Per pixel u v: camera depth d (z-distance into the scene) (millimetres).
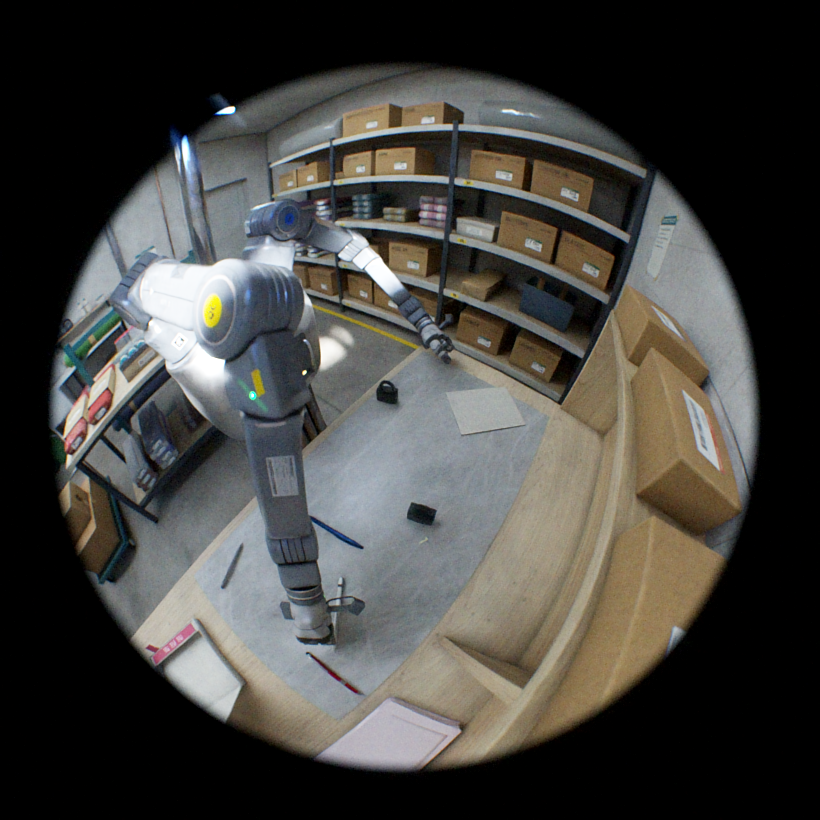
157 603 769
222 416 454
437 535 510
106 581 661
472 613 401
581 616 113
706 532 122
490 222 1471
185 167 169
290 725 188
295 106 1107
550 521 522
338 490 567
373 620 390
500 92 640
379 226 1752
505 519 532
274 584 415
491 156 960
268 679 262
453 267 2227
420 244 1879
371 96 1010
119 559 836
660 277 459
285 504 265
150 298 194
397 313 2436
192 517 1254
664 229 385
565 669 86
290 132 1611
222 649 281
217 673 230
